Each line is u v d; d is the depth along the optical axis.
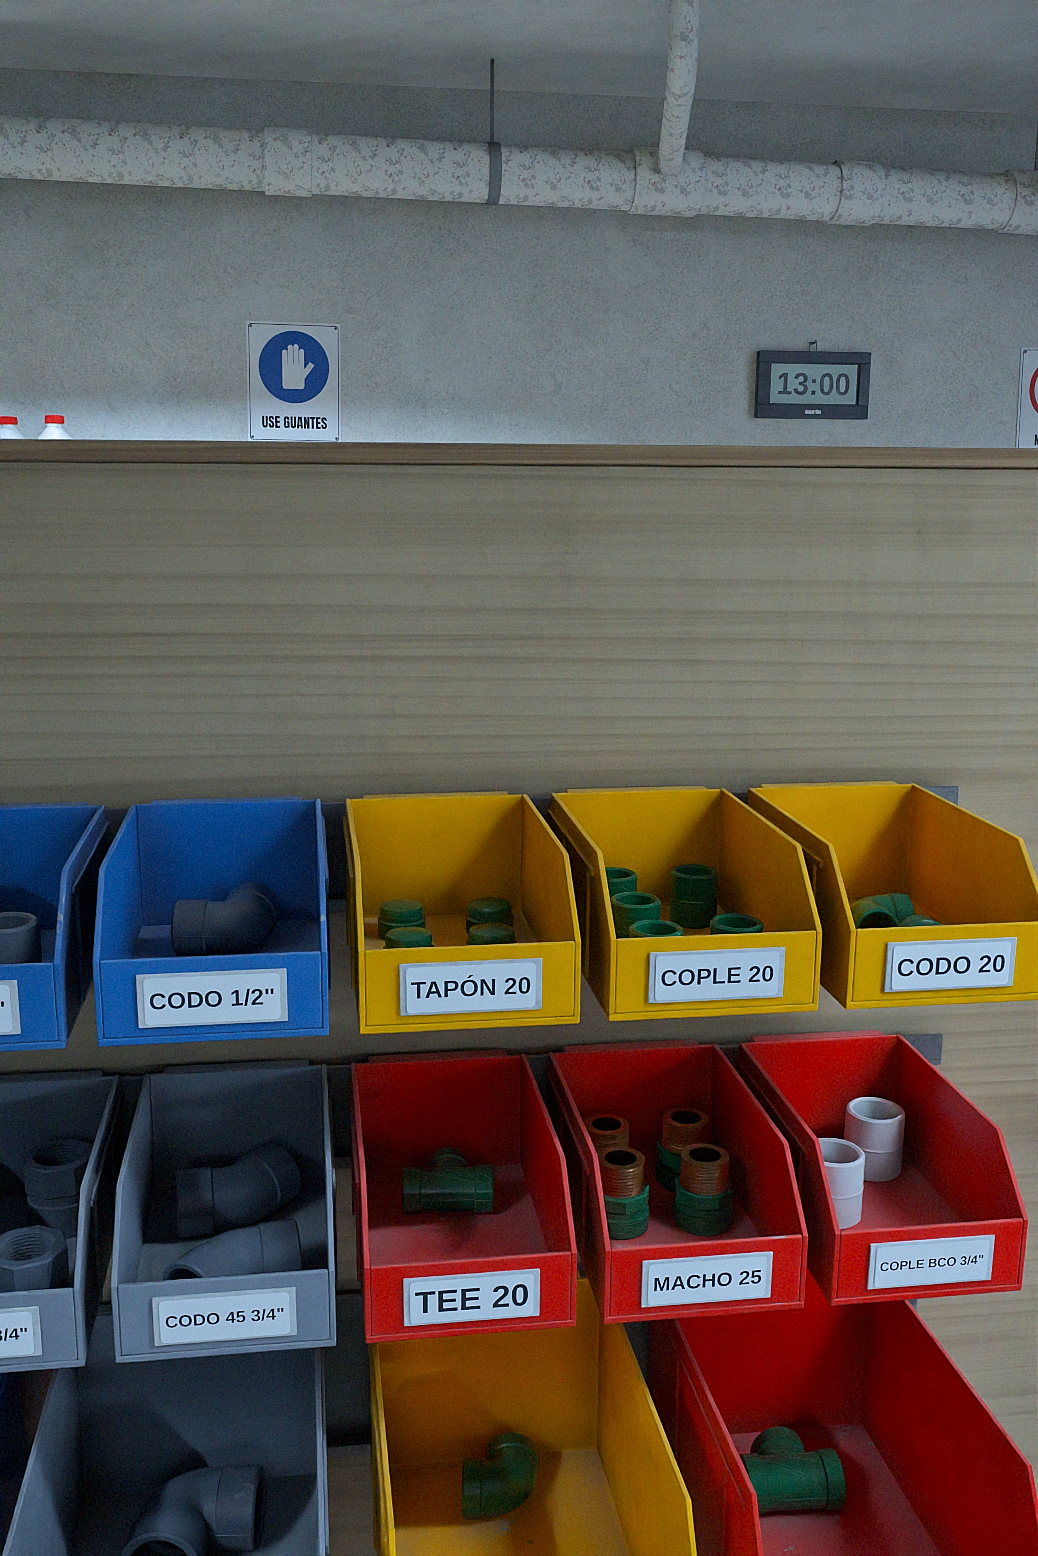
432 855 0.805
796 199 2.806
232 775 0.799
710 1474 0.754
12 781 0.782
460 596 0.798
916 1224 0.784
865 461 0.815
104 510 0.762
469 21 2.513
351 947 0.691
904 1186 0.826
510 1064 0.835
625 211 3.001
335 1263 0.722
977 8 2.444
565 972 0.658
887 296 3.115
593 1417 0.890
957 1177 0.792
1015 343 3.177
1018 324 3.170
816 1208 0.730
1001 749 0.864
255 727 0.796
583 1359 0.880
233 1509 0.790
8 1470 0.794
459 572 0.796
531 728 0.819
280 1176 0.779
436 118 2.911
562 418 3.064
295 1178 0.787
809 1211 0.740
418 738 0.810
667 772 0.836
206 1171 0.766
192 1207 0.751
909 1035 0.877
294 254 2.922
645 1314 0.699
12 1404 0.808
